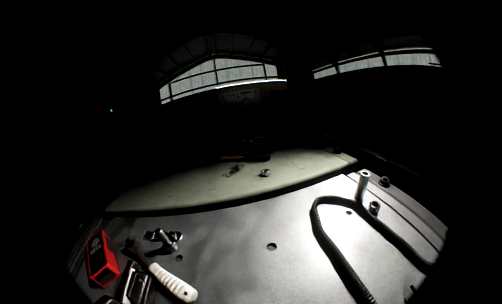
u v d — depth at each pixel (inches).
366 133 101.59
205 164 28.06
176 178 23.47
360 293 2.45
